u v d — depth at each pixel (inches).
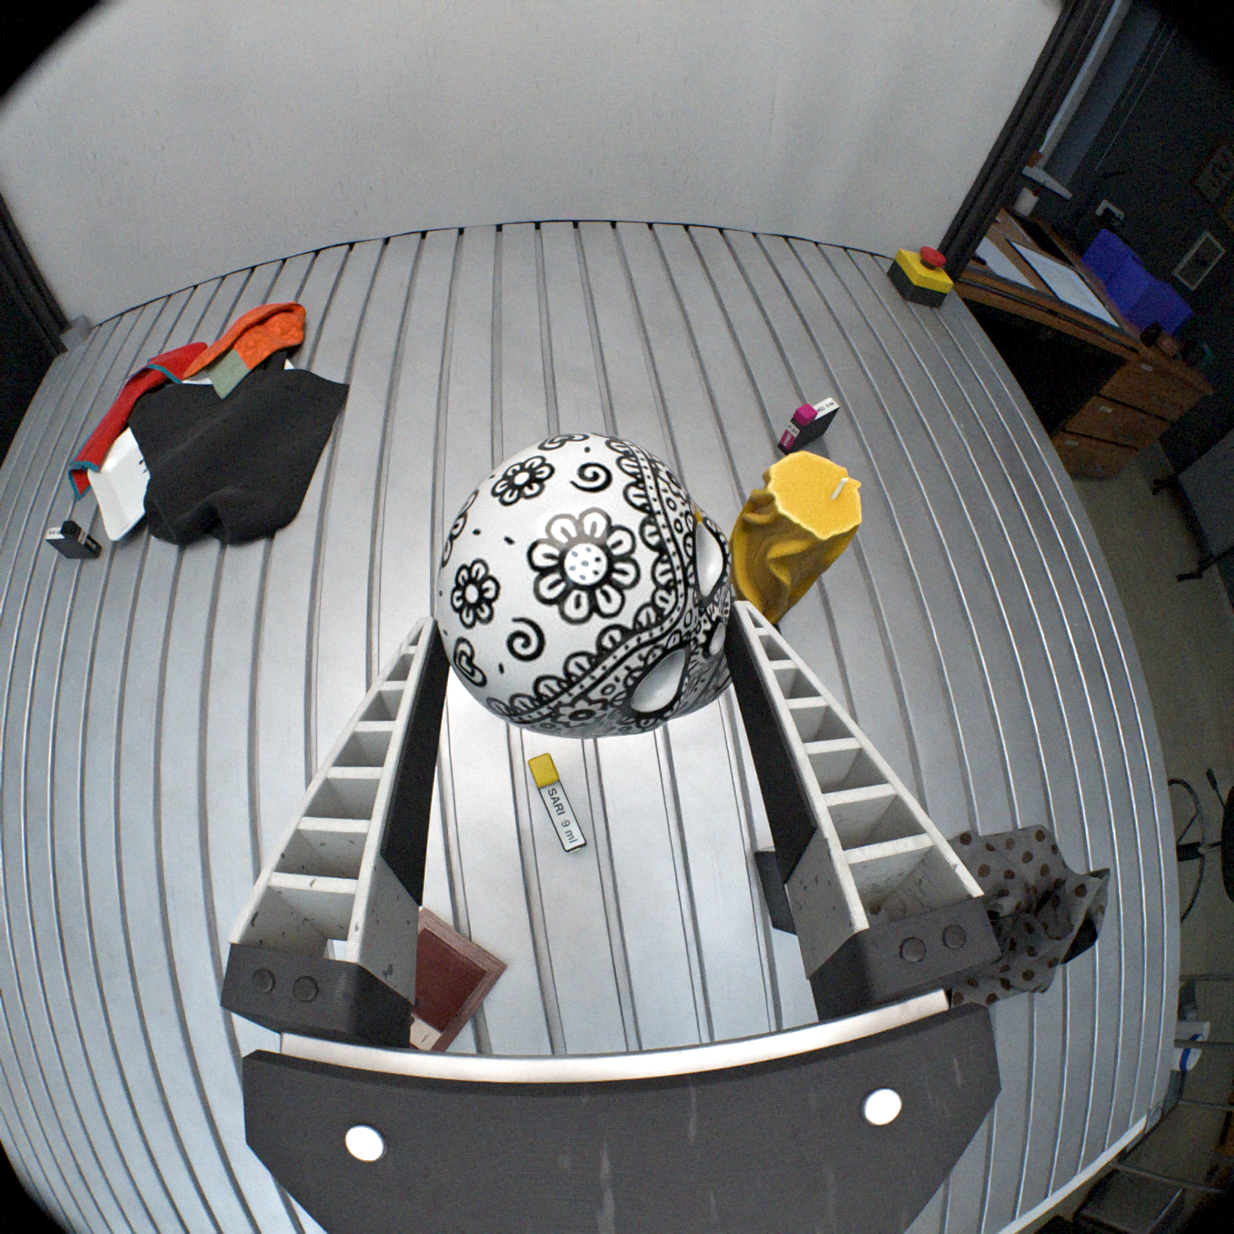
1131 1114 11.05
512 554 4.55
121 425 16.29
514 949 13.30
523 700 4.88
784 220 25.80
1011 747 17.00
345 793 4.12
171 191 15.28
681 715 6.78
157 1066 9.54
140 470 16.58
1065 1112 11.57
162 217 16.38
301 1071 2.04
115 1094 8.40
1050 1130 11.28
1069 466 63.77
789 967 13.81
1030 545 20.52
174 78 9.50
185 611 15.26
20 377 34.05
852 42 14.34
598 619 4.59
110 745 13.22
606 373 20.60
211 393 18.00
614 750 15.58
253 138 14.88
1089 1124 11.15
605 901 14.49
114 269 17.57
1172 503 75.67
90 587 14.91
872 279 26.36
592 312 22.54
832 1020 2.91
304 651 15.42
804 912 3.92
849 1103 2.01
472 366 20.03
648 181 22.94
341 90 14.40
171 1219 6.40
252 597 15.77
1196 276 48.40
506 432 18.99
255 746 14.63
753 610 5.75
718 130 20.18
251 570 16.08
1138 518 70.63
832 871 3.45
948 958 2.78
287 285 21.40
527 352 20.57
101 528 15.79
